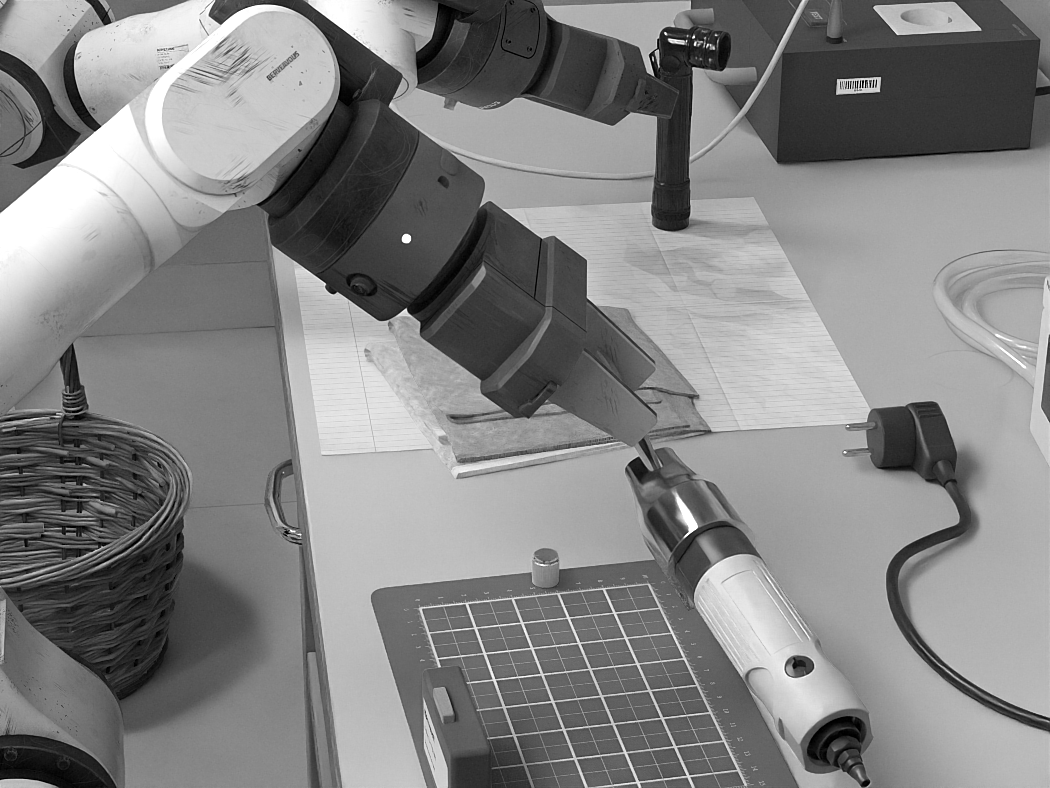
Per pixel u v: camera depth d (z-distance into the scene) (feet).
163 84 3.899
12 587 8.801
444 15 5.369
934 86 6.480
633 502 5.002
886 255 6.031
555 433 5.187
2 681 5.509
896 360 5.550
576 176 6.424
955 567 4.797
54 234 3.840
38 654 5.760
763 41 6.540
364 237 4.107
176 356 11.788
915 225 6.185
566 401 4.302
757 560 4.136
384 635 4.562
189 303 11.953
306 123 3.997
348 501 4.997
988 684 4.455
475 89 5.492
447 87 5.467
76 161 3.916
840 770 4.230
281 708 9.308
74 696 5.759
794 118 6.454
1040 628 4.614
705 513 4.190
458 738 4.000
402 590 4.695
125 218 3.899
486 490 5.039
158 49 5.484
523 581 4.726
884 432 5.062
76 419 9.808
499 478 5.081
